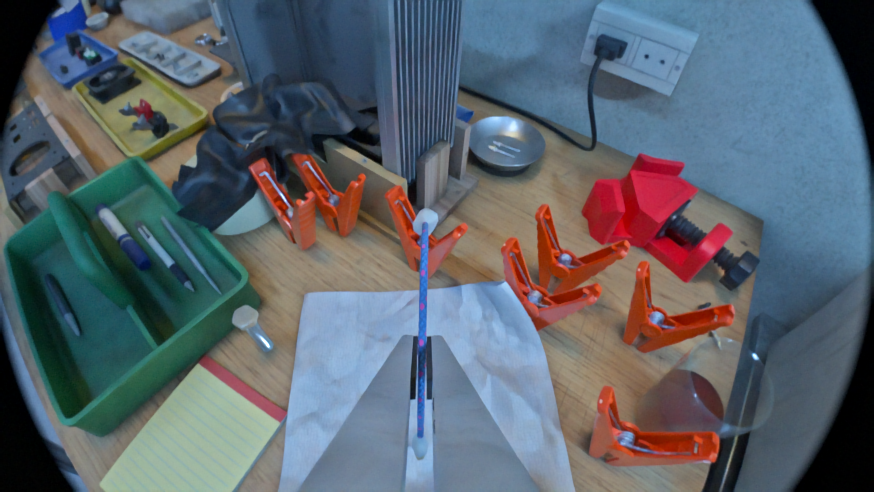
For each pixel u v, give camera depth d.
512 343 0.351
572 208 0.471
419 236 0.386
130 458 0.272
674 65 0.411
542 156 0.533
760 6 0.340
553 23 0.498
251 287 0.351
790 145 0.402
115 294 0.299
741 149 0.444
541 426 0.309
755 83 0.390
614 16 0.419
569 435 0.307
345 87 0.498
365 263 0.411
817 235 0.436
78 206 0.409
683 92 0.450
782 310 0.532
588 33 0.450
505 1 0.518
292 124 0.408
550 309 0.319
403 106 0.335
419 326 0.152
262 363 0.338
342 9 0.412
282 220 0.389
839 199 0.392
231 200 0.373
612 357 0.351
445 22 0.317
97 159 0.510
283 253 0.416
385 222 0.425
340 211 0.396
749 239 0.448
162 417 0.296
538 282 0.402
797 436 0.329
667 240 0.424
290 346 0.350
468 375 0.333
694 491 0.276
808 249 0.455
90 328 0.345
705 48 0.403
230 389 0.315
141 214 0.442
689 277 0.398
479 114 0.593
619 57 0.432
